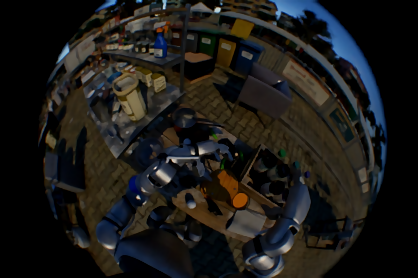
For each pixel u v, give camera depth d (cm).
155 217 47.4
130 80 50.8
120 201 21.6
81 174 81.2
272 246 11.1
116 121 57.8
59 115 96.3
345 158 230.1
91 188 86.0
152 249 16.2
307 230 105.6
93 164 102.2
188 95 186.7
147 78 66.3
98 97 47.0
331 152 209.5
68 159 81.5
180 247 25.5
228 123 173.7
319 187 150.2
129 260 9.1
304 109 257.3
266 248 11.4
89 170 95.7
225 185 36.7
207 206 49.8
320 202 134.7
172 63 49.3
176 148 27.2
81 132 113.4
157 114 65.5
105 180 100.0
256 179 59.1
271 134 180.6
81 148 102.9
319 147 200.8
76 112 124.5
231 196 35.2
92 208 72.7
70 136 99.5
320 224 110.4
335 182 164.6
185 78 198.5
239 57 213.2
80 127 116.3
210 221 46.4
